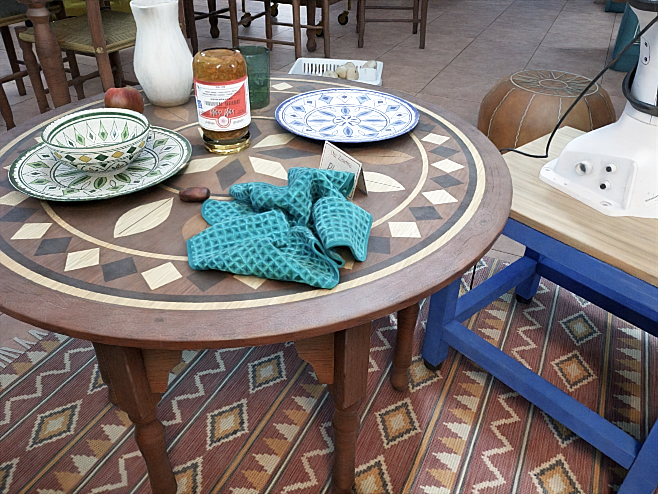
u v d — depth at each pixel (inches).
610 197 34.23
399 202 27.72
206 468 39.02
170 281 22.22
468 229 25.71
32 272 22.63
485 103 76.23
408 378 44.52
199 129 35.30
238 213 26.01
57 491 37.46
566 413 36.86
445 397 44.48
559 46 136.63
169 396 44.32
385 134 33.00
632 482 34.60
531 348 49.17
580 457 40.02
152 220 26.08
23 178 27.92
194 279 22.35
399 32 147.03
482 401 44.18
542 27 153.48
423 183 29.44
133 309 20.81
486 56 128.63
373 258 23.68
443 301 42.26
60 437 41.02
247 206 26.46
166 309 20.80
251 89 39.81
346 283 22.22
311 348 28.09
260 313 20.69
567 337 50.40
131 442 40.70
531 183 37.03
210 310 20.78
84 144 30.44
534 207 34.36
